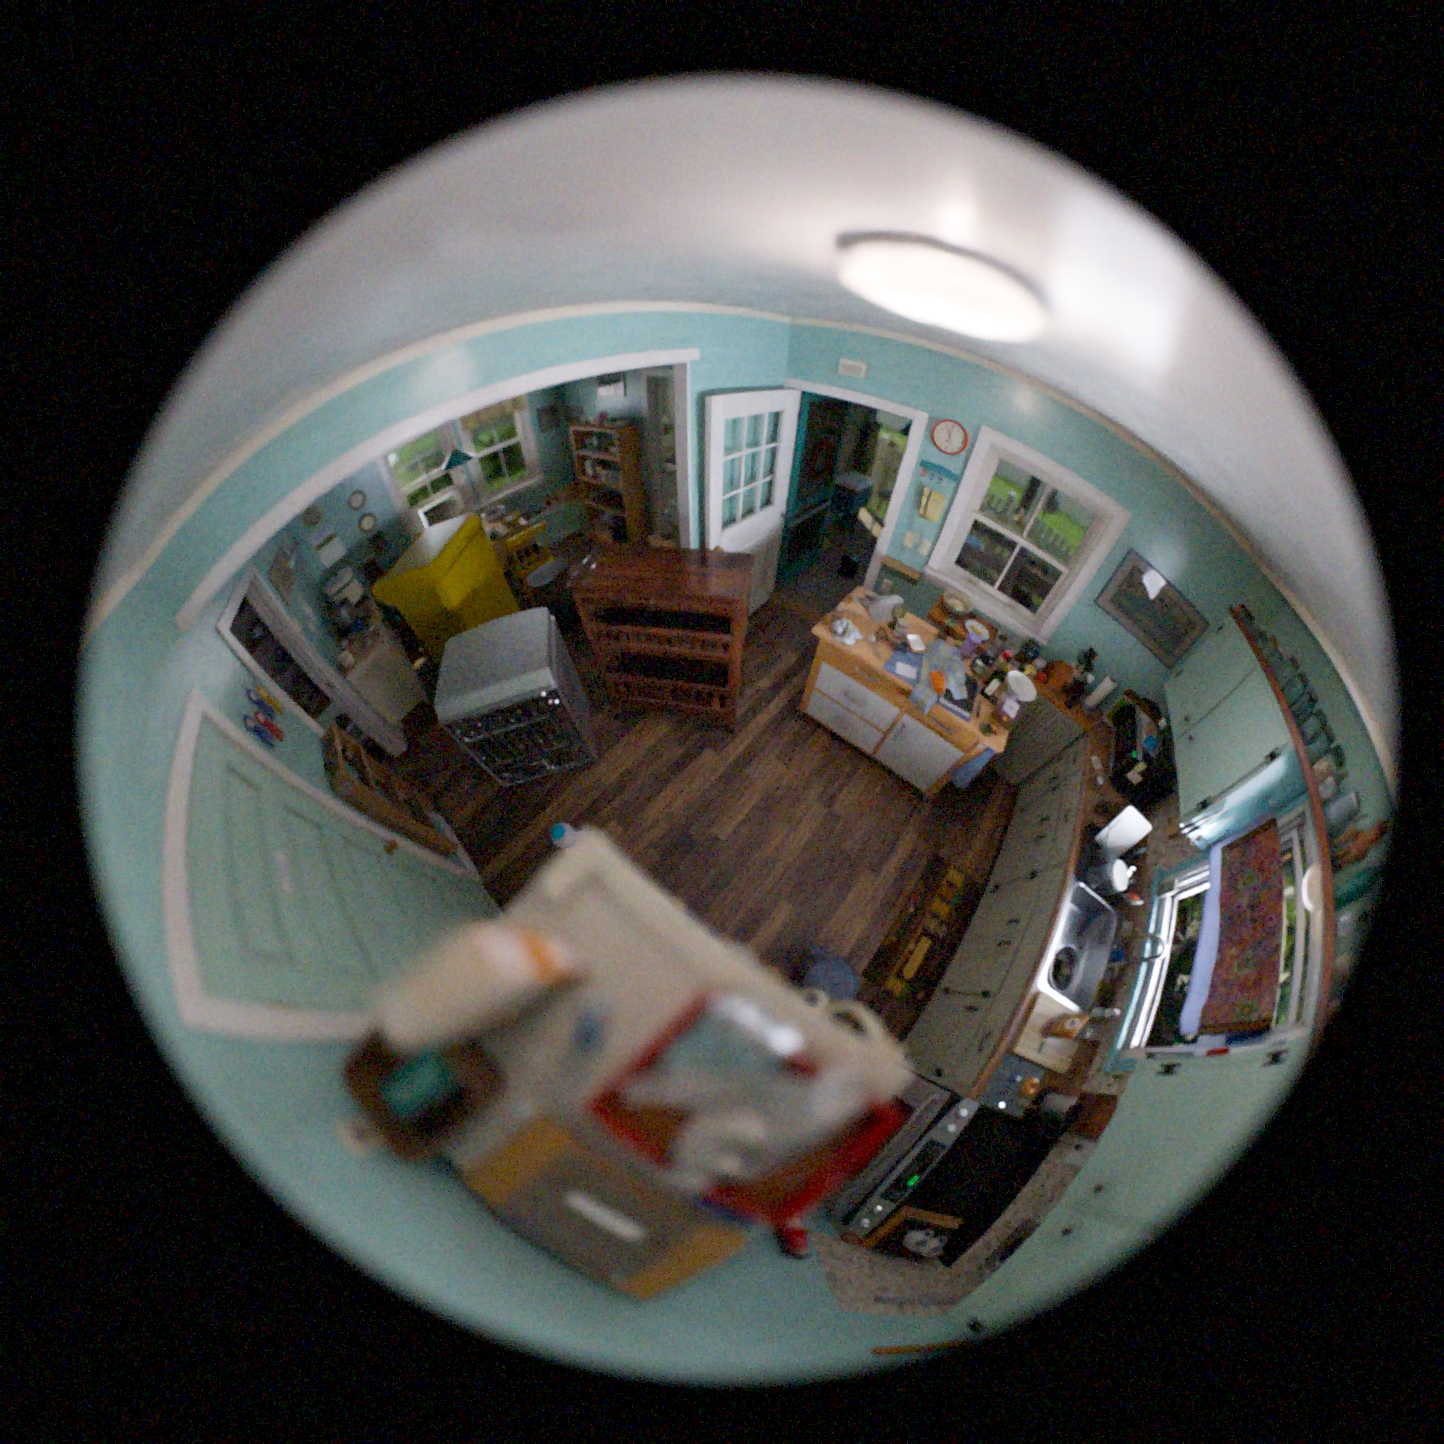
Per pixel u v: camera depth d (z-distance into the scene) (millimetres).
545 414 3112
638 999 499
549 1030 448
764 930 2029
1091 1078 656
